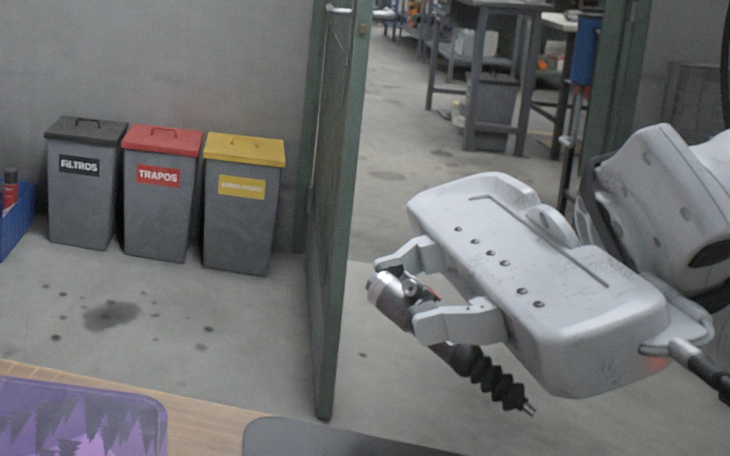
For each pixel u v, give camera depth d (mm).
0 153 3173
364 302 2523
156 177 2707
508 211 499
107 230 2809
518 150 4326
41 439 470
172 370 2085
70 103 3054
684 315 373
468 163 4162
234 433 485
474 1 4244
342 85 1919
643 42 2470
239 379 2058
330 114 2231
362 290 2608
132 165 2723
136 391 524
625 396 2061
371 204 3453
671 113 2451
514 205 495
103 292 2510
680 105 2476
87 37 2992
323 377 1879
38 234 2954
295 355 2187
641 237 426
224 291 2556
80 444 467
